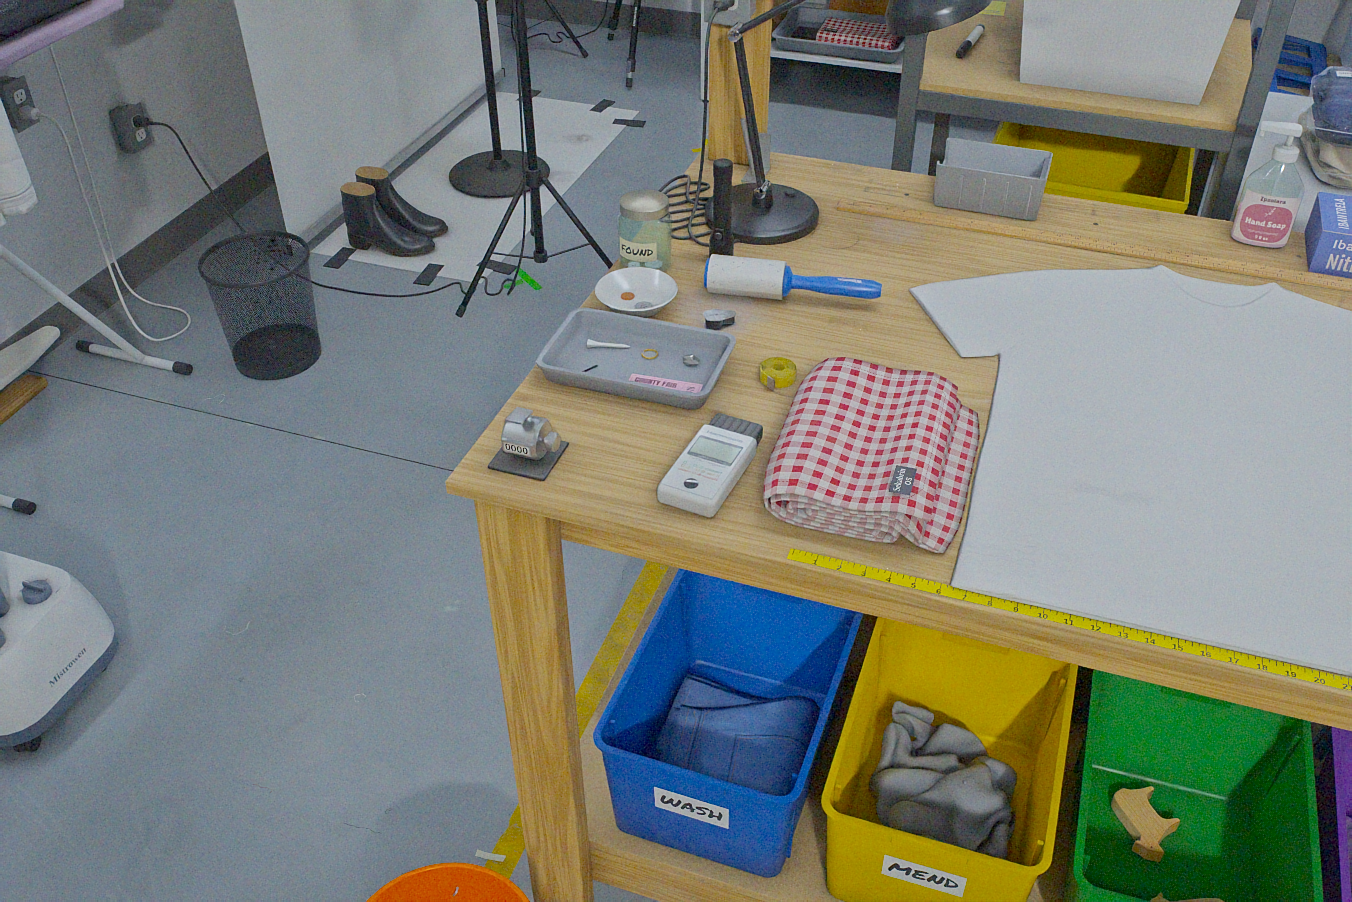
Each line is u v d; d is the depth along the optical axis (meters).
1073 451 1.381
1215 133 1.832
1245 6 2.155
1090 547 1.258
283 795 2.070
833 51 4.107
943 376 1.503
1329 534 1.272
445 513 2.629
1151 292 1.647
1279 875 1.640
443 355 3.096
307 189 3.448
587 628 2.368
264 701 2.229
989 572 1.227
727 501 1.323
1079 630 1.175
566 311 3.254
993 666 1.871
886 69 4.064
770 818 1.655
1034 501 1.315
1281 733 1.757
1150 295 1.640
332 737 2.165
